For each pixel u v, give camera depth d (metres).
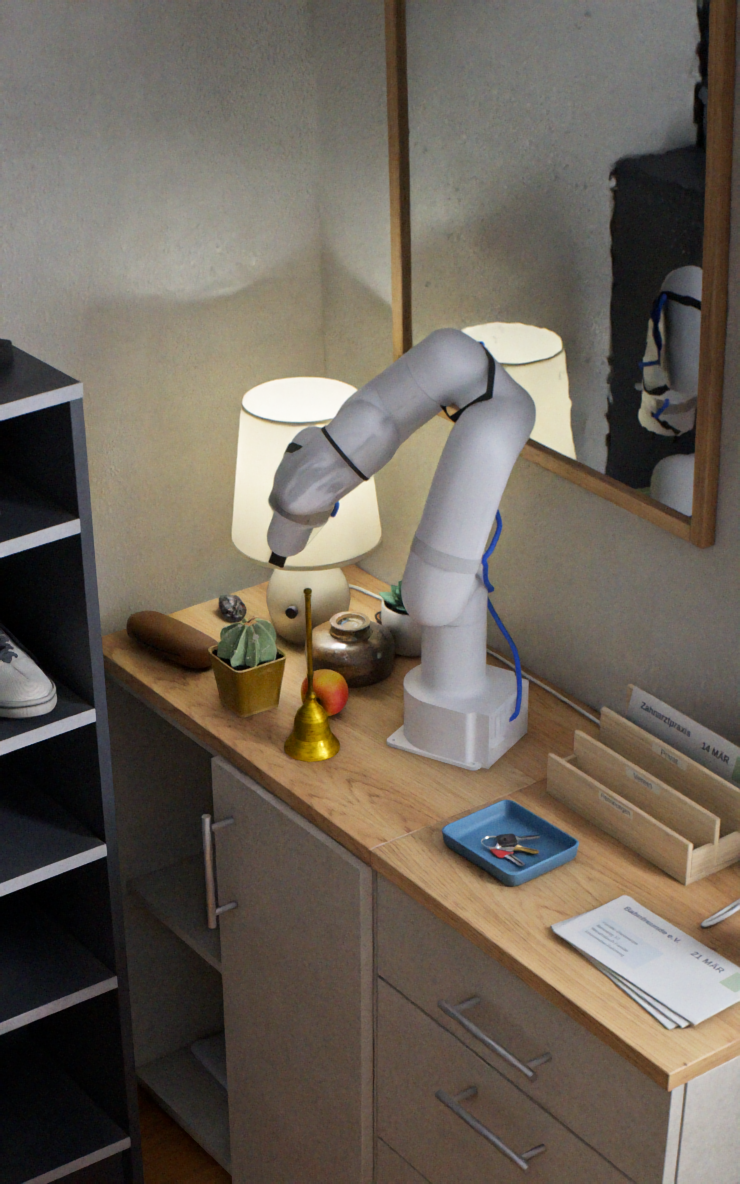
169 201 2.964
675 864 2.607
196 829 3.424
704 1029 2.389
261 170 3.012
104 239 2.942
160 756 3.321
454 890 2.628
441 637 2.792
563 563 2.913
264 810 2.876
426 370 2.602
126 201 2.931
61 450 2.729
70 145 2.849
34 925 3.247
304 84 2.979
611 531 2.804
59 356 2.995
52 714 2.896
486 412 2.554
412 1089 2.836
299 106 2.992
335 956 2.847
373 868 2.717
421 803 2.783
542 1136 2.607
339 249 3.085
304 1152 3.114
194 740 3.019
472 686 2.830
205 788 3.395
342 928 2.807
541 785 2.799
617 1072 2.430
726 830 2.633
